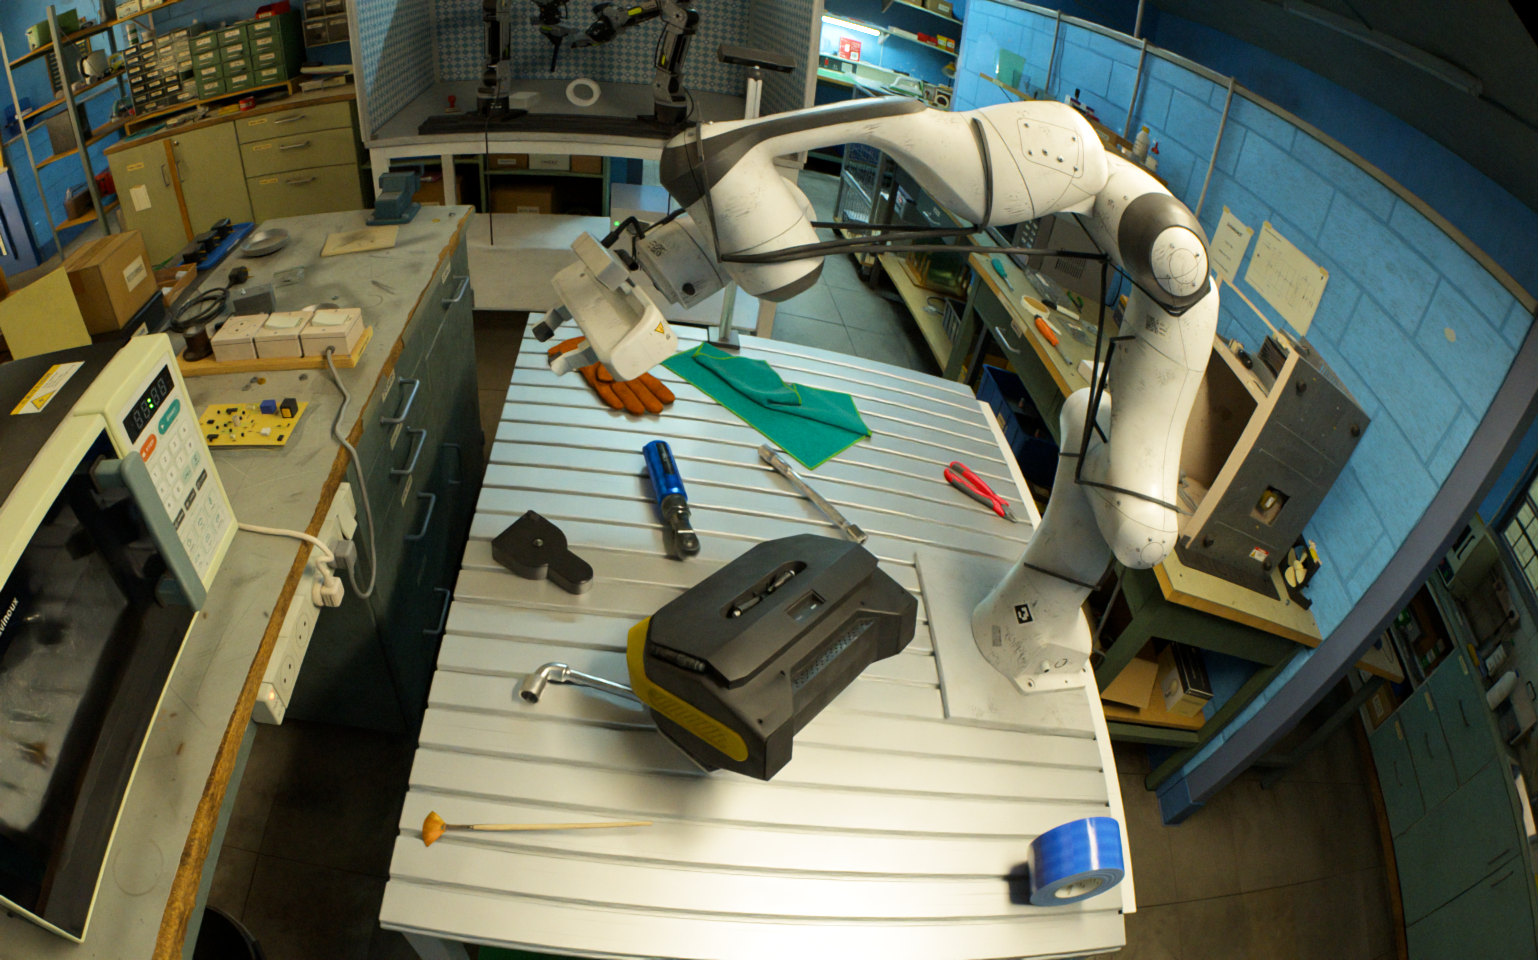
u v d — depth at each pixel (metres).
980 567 0.949
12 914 0.552
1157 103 0.912
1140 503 0.518
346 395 0.978
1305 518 0.705
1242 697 1.069
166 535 0.602
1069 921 0.663
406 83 1.916
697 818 0.779
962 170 0.389
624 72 2.144
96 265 0.962
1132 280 0.401
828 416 1.131
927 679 0.860
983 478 1.079
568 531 1.004
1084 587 0.690
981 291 1.583
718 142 0.464
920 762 0.798
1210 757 1.233
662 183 0.522
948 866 0.723
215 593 0.796
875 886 0.720
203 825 0.648
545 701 0.861
